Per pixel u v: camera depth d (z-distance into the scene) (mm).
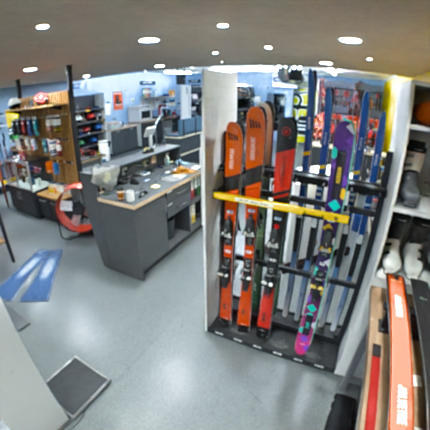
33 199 4192
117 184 3208
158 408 1692
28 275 2979
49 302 2603
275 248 1891
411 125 1149
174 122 10729
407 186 1371
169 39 2361
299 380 1883
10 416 1125
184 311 2593
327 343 2152
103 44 2328
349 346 1757
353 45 2153
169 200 3194
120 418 1598
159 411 1671
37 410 1295
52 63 3072
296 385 1846
